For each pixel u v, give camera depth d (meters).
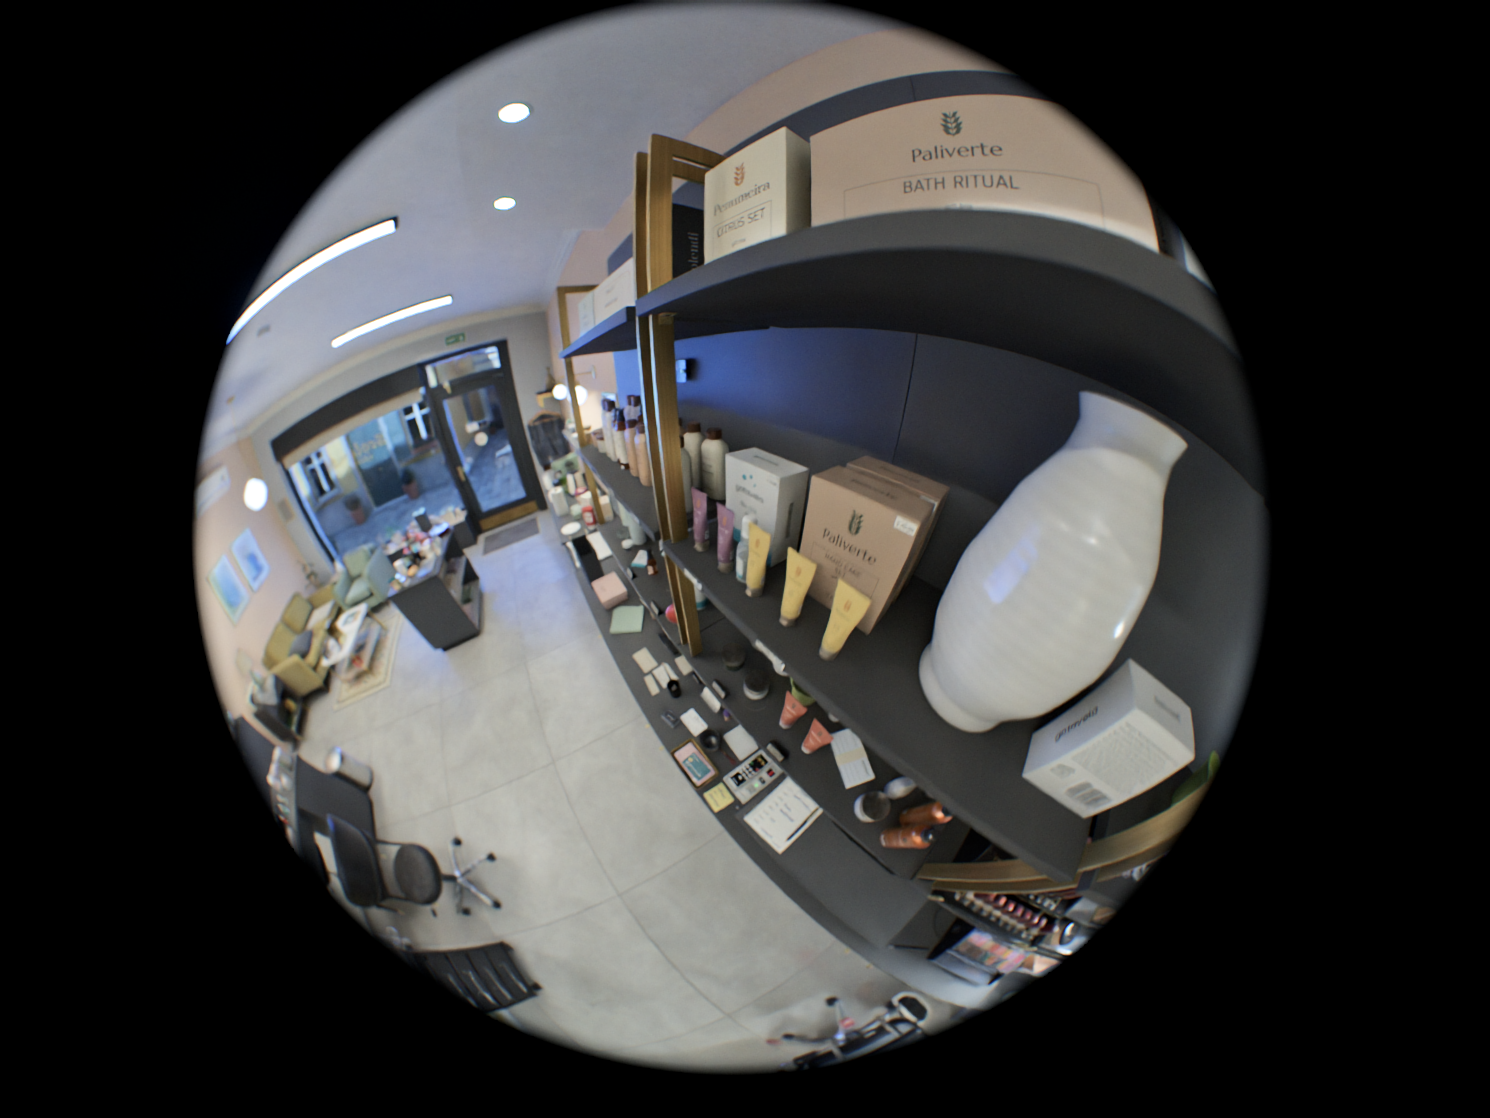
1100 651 0.087
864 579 0.302
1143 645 0.118
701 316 0.325
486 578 2.608
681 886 0.778
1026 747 0.165
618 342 0.586
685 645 0.726
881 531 0.265
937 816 0.259
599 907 0.606
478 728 1.308
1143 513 0.064
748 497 0.419
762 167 0.150
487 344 2.362
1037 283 0.056
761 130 0.214
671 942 0.501
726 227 0.222
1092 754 0.083
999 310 0.107
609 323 0.358
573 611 2.340
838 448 0.454
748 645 0.730
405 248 0.437
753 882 0.807
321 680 0.812
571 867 0.763
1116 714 0.074
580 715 1.566
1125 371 0.070
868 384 0.365
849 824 0.354
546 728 1.442
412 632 1.817
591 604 1.298
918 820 0.293
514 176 0.294
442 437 2.475
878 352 0.331
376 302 0.668
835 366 0.394
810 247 0.111
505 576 2.662
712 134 0.280
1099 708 0.098
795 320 0.338
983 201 0.066
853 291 0.164
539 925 0.411
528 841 0.816
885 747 0.208
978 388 0.248
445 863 0.473
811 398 0.456
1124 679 0.084
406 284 0.733
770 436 0.570
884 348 0.321
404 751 0.931
